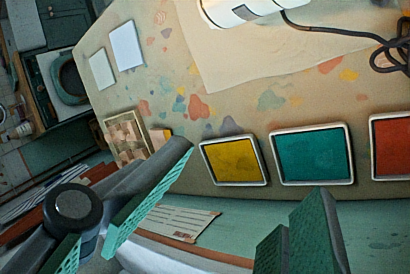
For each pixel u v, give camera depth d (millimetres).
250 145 487
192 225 553
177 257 415
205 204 639
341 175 392
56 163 2084
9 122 1751
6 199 1646
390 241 286
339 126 357
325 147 392
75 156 2252
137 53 579
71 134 2246
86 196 68
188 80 531
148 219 652
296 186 475
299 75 384
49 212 57
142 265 558
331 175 404
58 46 1675
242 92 464
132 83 654
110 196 75
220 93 495
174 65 537
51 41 1627
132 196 80
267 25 378
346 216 388
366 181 379
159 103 619
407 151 304
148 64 586
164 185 108
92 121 1958
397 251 263
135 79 639
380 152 334
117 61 641
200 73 503
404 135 300
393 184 347
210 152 562
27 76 1479
